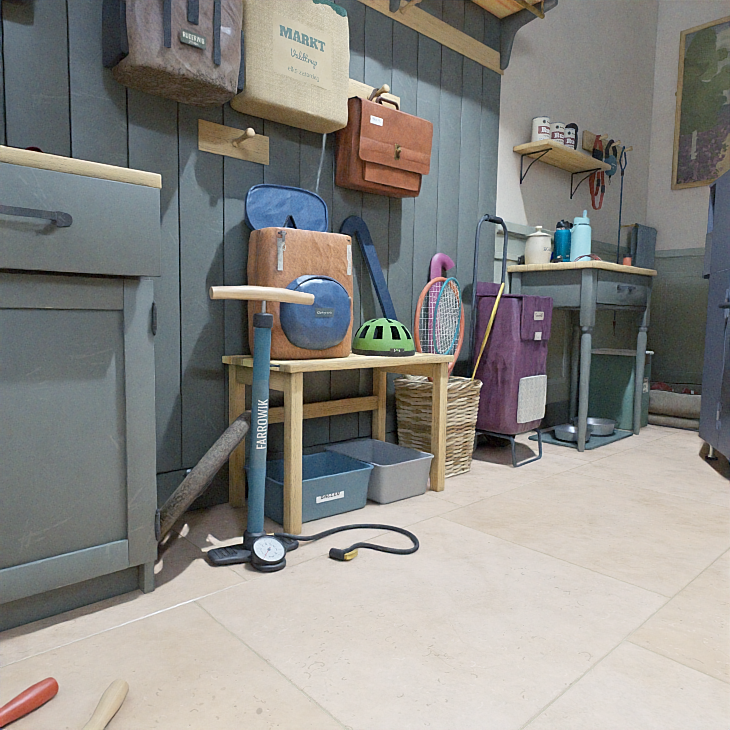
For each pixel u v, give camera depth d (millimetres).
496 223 2234
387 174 1818
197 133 1509
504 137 2461
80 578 1006
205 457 1161
